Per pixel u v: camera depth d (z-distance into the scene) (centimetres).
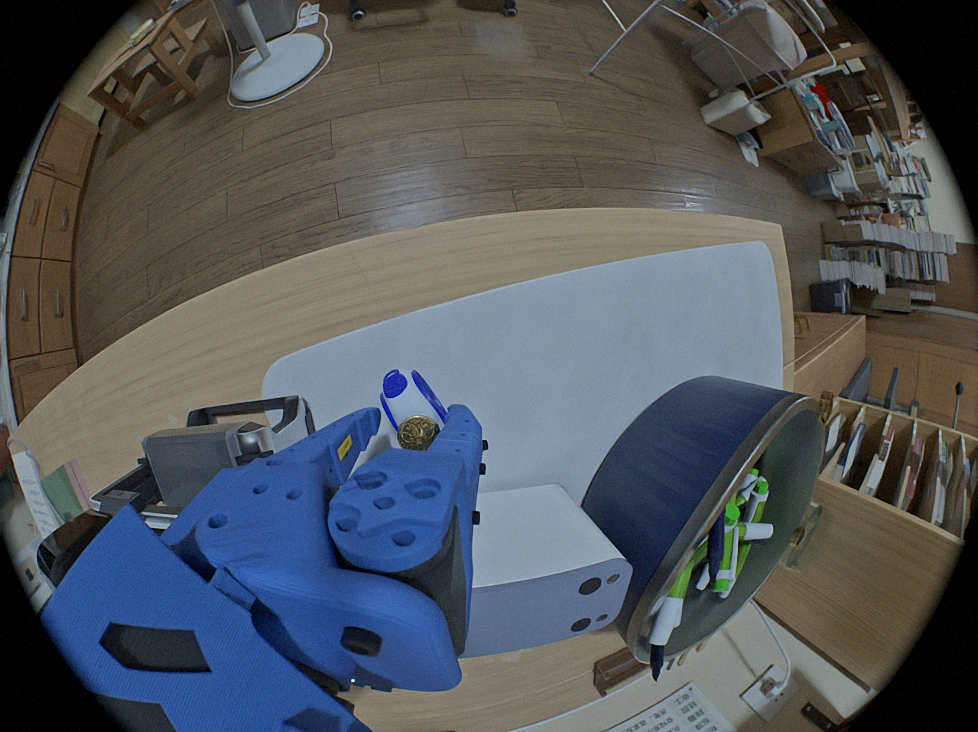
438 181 83.0
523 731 25.9
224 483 5.5
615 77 88.1
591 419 18.7
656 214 18.0
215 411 13.4
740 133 102.5
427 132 79.3
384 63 70.4
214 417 13.8
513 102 82.8
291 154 70.7
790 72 59.5
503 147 85.1
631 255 18.0
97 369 10.5
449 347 16.2
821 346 35.2
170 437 8.3
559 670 23.9
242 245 72.2
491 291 16.3
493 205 87.6
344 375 15.2
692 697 22.0
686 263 18.9
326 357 14.9
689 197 103.0
